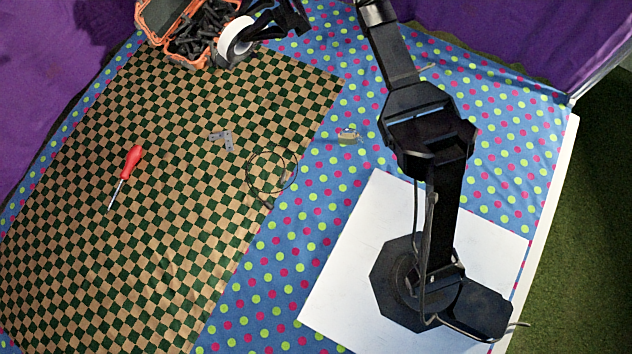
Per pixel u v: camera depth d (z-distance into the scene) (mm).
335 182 797
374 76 886
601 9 612
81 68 890
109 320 717
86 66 901
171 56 879
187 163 832
